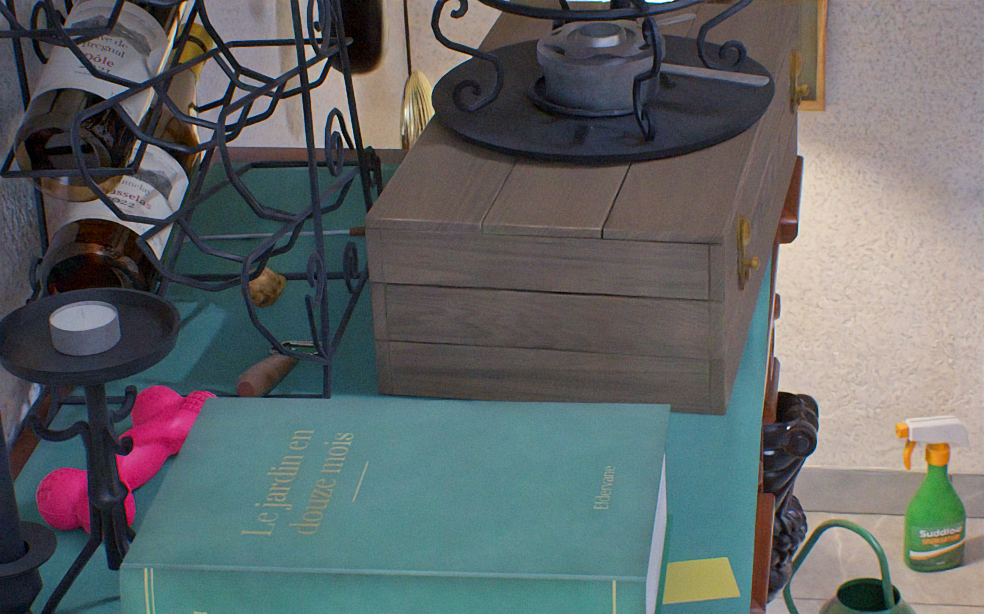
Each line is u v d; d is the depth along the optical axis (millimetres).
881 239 3073
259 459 1131
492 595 1026
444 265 1589
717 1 2945
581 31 1740
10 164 1555
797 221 1906
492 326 1603
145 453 1521
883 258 3085
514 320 1597
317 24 1598
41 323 1322
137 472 1515
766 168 1765
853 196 3051
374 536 1061
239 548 1058
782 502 2086
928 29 2934
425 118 2337
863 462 3229
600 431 1139
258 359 1706
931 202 3039
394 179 1644
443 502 1085
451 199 1607
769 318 1745
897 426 3031
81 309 1305
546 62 1719
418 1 3018
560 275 1574
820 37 2941
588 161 1644
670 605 1388
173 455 1581
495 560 1037
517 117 1721
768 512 1492
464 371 1624
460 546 1050
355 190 1983
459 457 1123
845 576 3116
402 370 1635
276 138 2382
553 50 1731
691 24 1916
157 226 1550
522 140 1679
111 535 1351
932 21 2929
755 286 1734
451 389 1633
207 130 2131
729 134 1670
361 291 1803
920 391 3166
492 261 1580
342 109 2679
